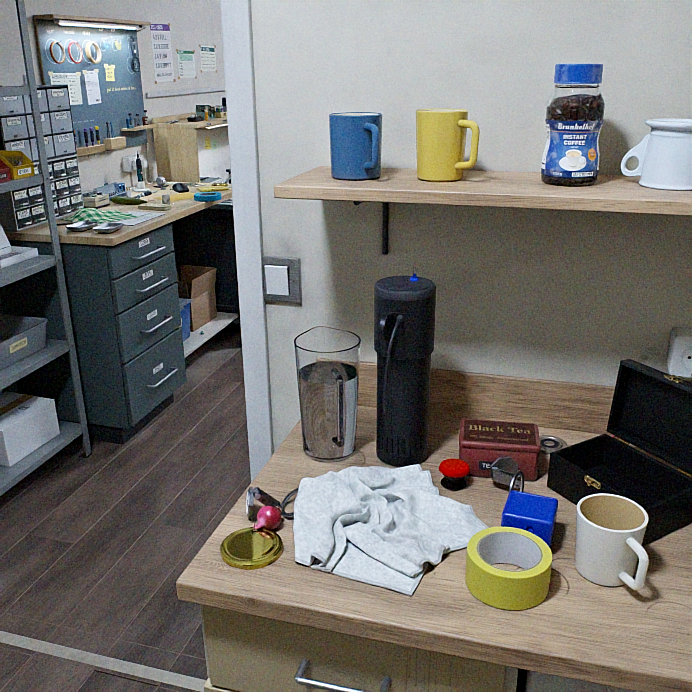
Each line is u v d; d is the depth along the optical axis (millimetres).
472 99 1174
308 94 1245
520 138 1174
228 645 992
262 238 1360
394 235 1289
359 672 942
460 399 1351
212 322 4011
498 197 1001
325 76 1226
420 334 1116
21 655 1991
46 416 2815
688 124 974
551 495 1117
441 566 964
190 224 4142
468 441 1151
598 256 1204
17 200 2905
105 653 1997
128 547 2440
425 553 980
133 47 3680
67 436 2879
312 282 1365
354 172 1108
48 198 2627
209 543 1015
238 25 1223
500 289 1270
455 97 1180
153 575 2305
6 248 2733
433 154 1078
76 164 3153
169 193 3635
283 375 1453
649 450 1106
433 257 1283
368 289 1339
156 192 3669
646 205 952
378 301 1118
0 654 1994
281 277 1362
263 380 1453
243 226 1350
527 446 1134
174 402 3484
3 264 2568
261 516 1030
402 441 1182
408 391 1150
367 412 1390
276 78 1250
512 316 1281
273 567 966
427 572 953
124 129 3685
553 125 1030
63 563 2363
